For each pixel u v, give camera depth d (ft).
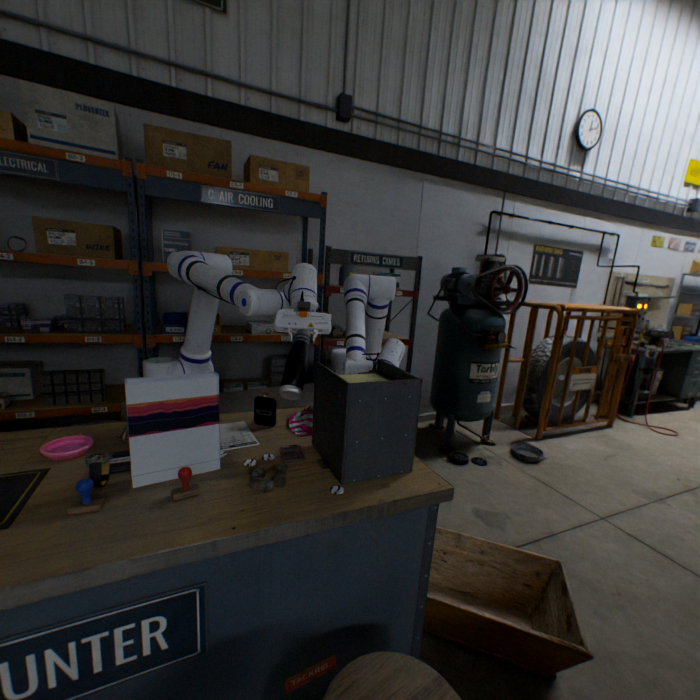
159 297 9.124
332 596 3.288
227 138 8.969
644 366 14.663
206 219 9.172
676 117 15.661
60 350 8.524
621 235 15.953
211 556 2.587
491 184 12.433
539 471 10.387
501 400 14.131
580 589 6.329
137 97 8.036
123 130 8.115
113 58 7.798
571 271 15.132
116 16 7.675
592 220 14.989
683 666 5.173
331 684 2.597
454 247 12.465
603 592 6.307
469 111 11.543
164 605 2.629
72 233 7.015
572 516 8.383
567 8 12.189
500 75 11.712
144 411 3.021
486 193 12.517
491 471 10.204
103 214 8.292
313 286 4.459
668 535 7.976
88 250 7.174
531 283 14.344
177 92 8.305
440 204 11.865
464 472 10.050
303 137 9.621
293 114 9.458
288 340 9.049
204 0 8.153
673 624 5.816
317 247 10.508
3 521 2.609
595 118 13.550
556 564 5.699
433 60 10.695
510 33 11.530
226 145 7.690
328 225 10.497
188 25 8.191
